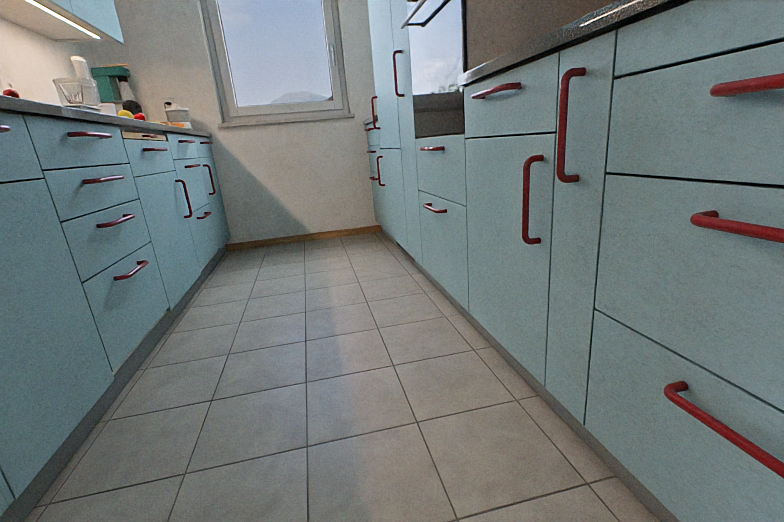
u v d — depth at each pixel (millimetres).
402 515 810
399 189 2293
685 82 528
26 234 936
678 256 576
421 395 1183
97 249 1228
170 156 2021
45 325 954
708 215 507
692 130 528
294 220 3236
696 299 558
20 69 1908
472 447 970
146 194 1656
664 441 650
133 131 1668
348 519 811
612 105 656
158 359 1537
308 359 1441
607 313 739
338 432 1061
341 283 2208
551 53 812
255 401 1224
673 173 564
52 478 972
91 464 1023
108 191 1347
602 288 742
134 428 1148
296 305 1951
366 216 3355
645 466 700
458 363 1333
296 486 902
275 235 3237
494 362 1320
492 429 1023
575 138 756
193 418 1170
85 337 1103
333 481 907
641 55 588
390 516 810
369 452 982
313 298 2023
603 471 871
